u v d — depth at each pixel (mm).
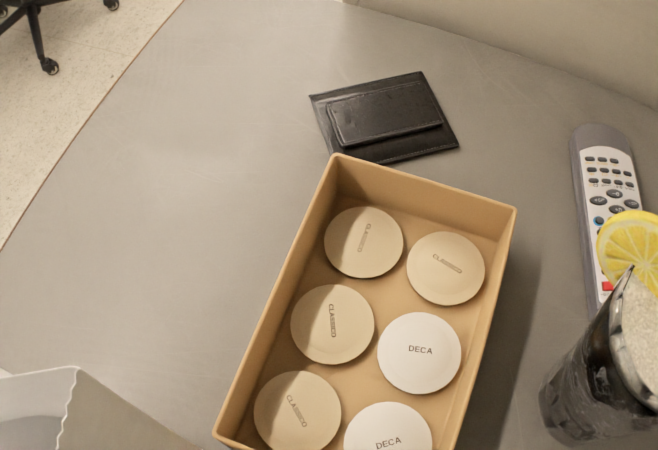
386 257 397
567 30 478
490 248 406
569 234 412
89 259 416
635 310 228
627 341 222
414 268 393
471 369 327
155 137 467
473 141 454
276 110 475
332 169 394
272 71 497
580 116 465
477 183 435
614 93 478
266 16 533
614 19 441
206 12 541
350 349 367
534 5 473
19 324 391
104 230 427
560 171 439
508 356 371
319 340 368
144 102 487
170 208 434
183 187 443
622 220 225
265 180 443
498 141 454
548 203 425
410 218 420
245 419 355
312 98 471
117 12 1894
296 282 390
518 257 405
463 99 475
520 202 426
